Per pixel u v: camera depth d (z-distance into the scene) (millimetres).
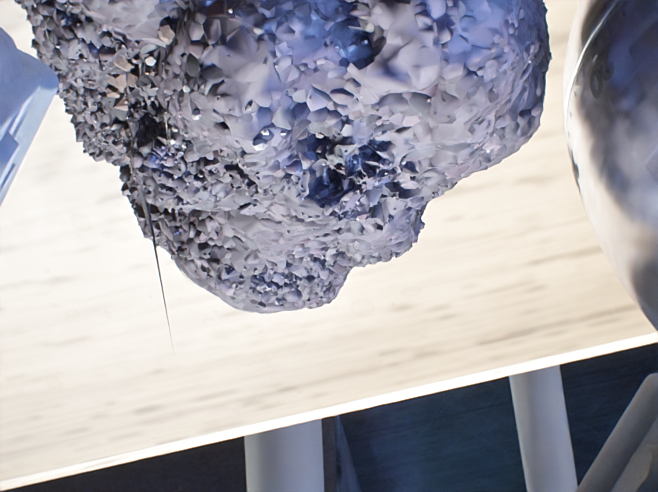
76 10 163
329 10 155
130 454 282
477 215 237
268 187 166
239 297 189
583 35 178
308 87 157
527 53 162
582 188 179
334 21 154
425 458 1553
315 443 460
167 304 250
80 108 178
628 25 168
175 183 167
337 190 167
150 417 272
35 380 263
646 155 162
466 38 155
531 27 162
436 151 167
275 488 448
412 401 1483
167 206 172
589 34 176
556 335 259
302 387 267
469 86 158
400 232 178
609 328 258
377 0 154
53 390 265
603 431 1529
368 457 1549
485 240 241
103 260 242
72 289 246
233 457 917
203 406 270
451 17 154
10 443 276
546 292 251
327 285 190
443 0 153
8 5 205
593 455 1559
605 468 77
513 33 158
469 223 238
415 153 167
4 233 236
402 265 245
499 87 161
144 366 261
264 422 276
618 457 77
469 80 158
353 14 157
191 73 156
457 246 242
